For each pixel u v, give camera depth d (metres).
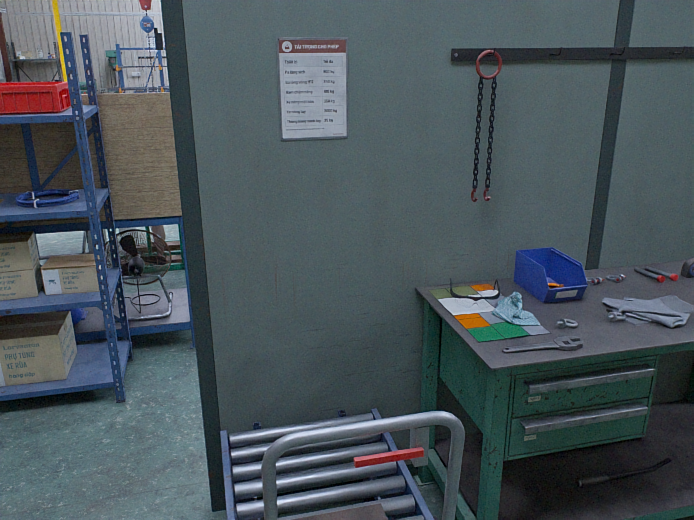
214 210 1.979
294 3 1.837
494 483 1.865
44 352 2.991
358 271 2.173
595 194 2.308
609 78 2.169
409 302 2.264
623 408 1.875
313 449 2.116
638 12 2.115
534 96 2.121
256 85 1.886
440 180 2.137
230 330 2.127
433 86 2.023
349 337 2.250
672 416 2.632
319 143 1.992
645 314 1.959
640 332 1.882
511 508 2.115
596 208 2.328
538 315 2.005
